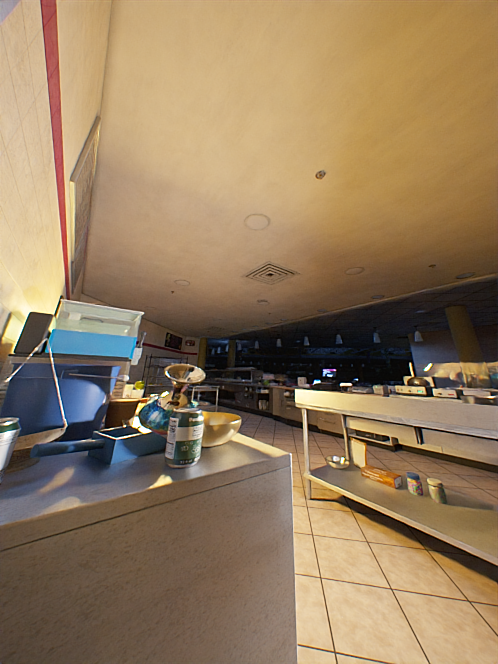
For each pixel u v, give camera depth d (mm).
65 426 482
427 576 1078
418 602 952
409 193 1790
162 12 918
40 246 908
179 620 309
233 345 12997
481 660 760
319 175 1635
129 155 1528
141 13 922
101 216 2136
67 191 1070
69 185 1074
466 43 984
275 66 1071
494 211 1961
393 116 1265
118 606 279
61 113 711
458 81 1110
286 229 2265
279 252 2692
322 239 2417
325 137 1385
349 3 886
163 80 1132
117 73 1109
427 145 1418
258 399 5479
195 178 1697
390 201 1876
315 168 1593
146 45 1012
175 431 418
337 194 1816
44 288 1190
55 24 520
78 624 257
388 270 3082
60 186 930
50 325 820
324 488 1901
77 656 250
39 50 490
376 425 1526
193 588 328
